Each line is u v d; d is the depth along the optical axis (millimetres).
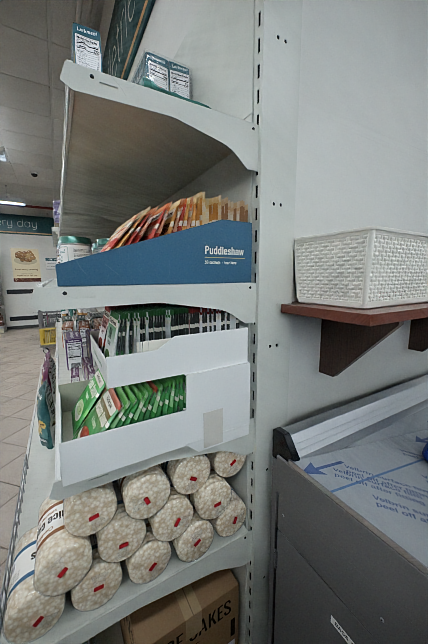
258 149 617
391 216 937
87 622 560
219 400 624
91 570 565
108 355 556
